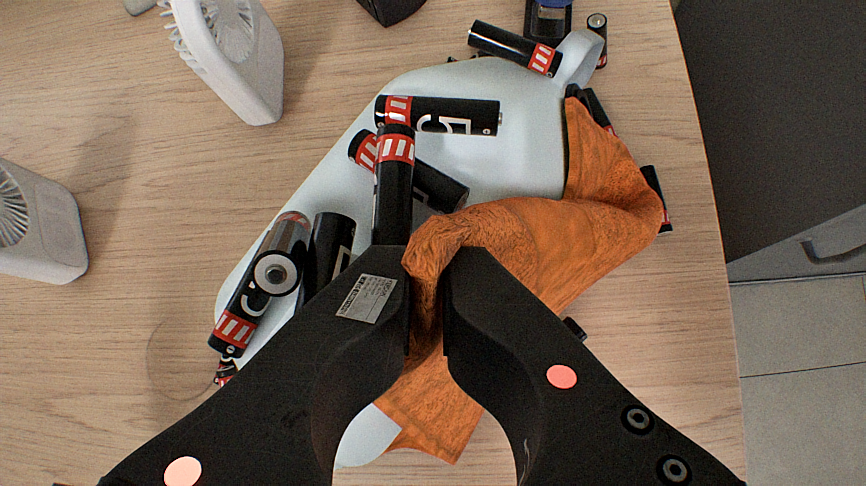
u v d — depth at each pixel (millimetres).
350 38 383
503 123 191
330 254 145
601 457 65
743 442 285
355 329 86
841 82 394
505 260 137
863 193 381
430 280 96
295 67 383
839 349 953
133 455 63
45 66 422
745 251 609
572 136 229
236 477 61
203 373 334
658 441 67
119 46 414
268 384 75
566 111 232
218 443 65
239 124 377
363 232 186
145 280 356
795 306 988
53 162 393
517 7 374
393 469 306
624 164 311
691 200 324
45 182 345
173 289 351
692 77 725
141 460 62
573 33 252
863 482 879
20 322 361
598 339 311
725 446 286
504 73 233
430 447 227
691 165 330
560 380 77
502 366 87
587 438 68
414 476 304
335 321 88
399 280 98
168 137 382
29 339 357
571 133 229
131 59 408
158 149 381
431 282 96
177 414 330
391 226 155
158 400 333
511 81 221
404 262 99
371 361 91
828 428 919
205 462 63
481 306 92
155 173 376
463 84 202
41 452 334
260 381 75
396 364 100
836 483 889
